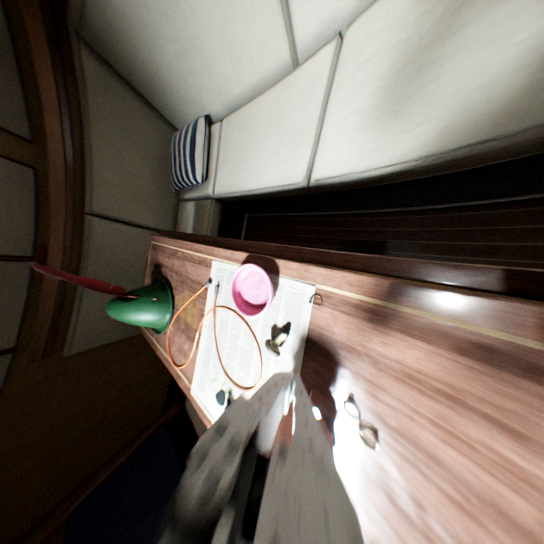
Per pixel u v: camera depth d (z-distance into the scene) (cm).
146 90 92.5
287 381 11.6
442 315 17.4
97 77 87.1
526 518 15.9
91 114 86.4
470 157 40.2
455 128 39.2
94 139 87.4
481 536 17.0
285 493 5.8
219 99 84.3
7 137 88.5
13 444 112.7
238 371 34.3
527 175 47.9
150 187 106.6
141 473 74.7
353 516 5.9
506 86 36.7
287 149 64.1
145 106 100.6
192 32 66.0
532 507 15.7
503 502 16.3
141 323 52.1
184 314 49.4
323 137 56.0
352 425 21.7
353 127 50.5
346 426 22.1
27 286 97.1
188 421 168.0
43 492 130.3
